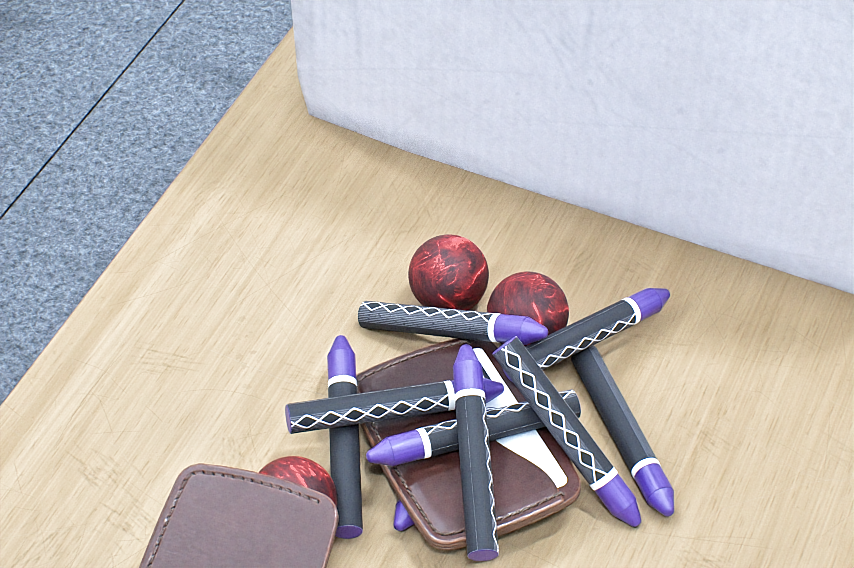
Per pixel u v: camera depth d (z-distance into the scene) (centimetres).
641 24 84.8
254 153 96.4
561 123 90.8
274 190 94.6
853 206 86.6
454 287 86.7
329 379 83.5
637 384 86.4
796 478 82.9
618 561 79.9
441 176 95.3
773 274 91.0
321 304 89.5
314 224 93.0
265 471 79.0
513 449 81.4
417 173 95.5
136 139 203.3
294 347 87.7
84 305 89.3
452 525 78.6
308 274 90.8
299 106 98.7
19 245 192.7
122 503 81.7
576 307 89.5
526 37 88.1
